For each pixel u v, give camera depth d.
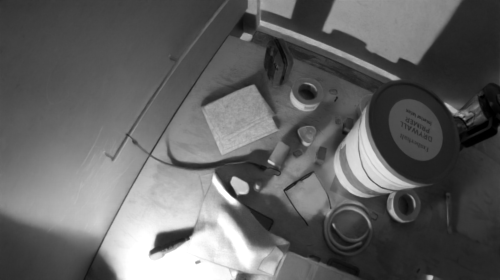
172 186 0.909
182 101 1.046
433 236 0.824
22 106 0.373
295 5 1.153
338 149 0.904
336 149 0.956
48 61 0.394
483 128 0.600
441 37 0.880
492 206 0.849
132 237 0.842
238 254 0.817
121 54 0.586
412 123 0.598
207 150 0.958
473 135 0.617
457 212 0.852
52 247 0.573
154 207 0.882
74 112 0.515
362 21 1.047
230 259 0.817
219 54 1.115
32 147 0.429
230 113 1.001
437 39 0.901
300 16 1.203
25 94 0.371
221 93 1.043
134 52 0.629
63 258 0.633
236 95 1.028
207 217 0.868
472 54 0.844
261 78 1.068
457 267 0.771
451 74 1.003
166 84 0.857
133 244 0.833
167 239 0.842
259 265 0.806
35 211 0.483
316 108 1.017
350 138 0.754
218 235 0.843
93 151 0.633
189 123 0.997
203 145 0.965
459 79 0.995
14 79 0.336
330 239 0.827
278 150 0.926
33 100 0.394
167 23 0.702
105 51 0.530
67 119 0.502
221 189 0.888
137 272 0.797
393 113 0.608
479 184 0.889
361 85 1.222
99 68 0.536
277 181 0.915
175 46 0.801
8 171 0.382
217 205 0.882
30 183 0.449
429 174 0.550
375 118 0.603
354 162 0.728
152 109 0.841
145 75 0.722
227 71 1.082
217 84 1.059
